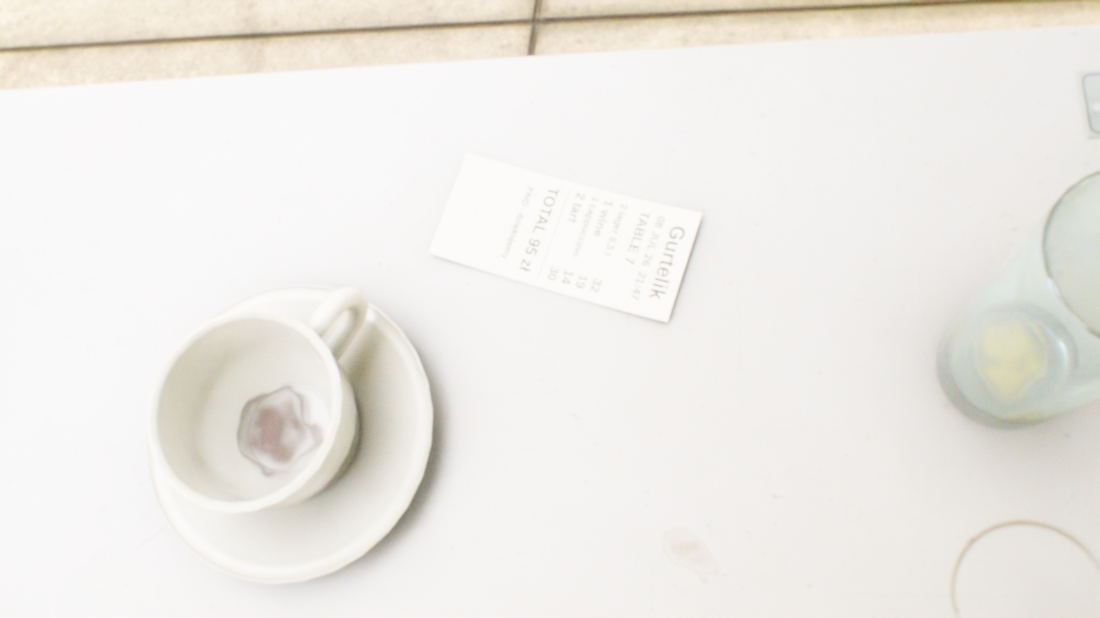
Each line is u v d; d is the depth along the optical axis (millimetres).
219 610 462
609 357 469
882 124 482
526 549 448
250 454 469
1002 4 1285
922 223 464
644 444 454
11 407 511
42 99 568
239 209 525
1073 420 427
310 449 461
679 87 505
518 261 490
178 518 460
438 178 511
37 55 1515
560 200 496
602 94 511
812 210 474
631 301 473
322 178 522
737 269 472
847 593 421
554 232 491
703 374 459
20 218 546
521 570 446
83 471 494
